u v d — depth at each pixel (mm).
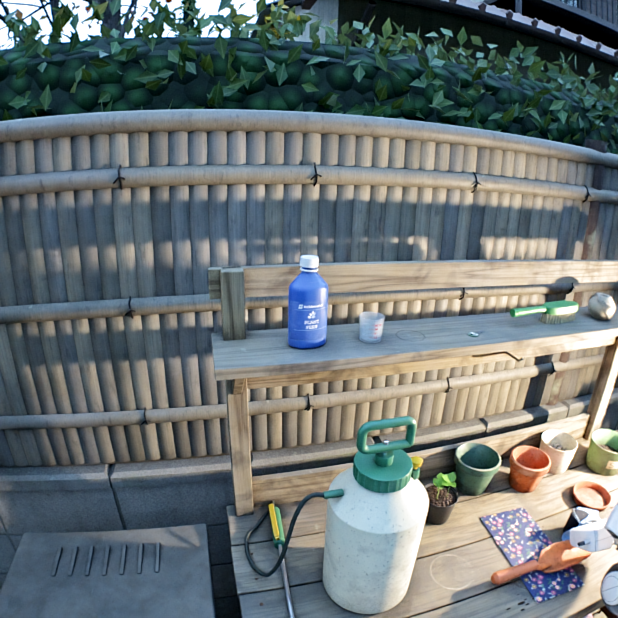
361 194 1054
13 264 898
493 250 1211
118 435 1105
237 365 737
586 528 778
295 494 1039
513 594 762
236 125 916
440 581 813
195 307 1029
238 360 755
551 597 738
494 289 1231
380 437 1322
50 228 895
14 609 665
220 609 1408
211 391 1130
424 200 1100
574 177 1197
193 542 927
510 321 980
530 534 916
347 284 884
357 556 688
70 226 906
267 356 774
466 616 724
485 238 1187
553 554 837
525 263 982
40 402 1024
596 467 1109
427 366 996
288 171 977
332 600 775
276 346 817
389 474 683
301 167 987
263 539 927
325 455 1247
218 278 814
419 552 892
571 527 889
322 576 833
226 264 1034
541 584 774
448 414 1369
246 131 941
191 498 1200
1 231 865
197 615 737
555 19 4364
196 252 1003
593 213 1252
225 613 1423
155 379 1080
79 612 698
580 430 1269
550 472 1129
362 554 682
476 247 1186
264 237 1038
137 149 890
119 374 1051
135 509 1167
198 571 840
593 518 933
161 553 883
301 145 983
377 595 716
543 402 1486
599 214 1274
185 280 1017
